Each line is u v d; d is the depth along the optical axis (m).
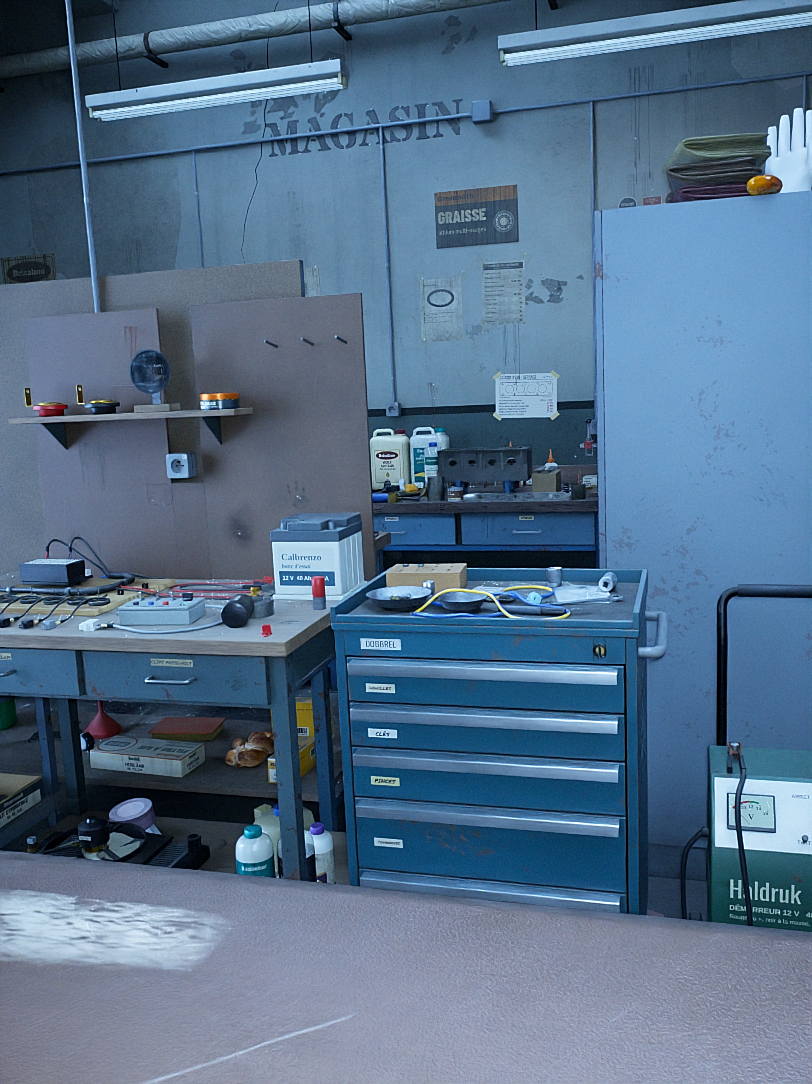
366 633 1.997
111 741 3.197
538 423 4.741
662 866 2.720
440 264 4.741
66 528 2.807
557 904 1.949
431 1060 0.425
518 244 4.626
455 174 4.651
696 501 2.527
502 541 4.202
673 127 4.360
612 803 1.914
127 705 4.475
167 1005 0.471
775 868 1.945
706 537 2.535
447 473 4.350
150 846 2.535
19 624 2.211
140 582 2.633
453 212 4.680
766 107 4.246
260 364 2.562
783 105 4.227
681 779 2.660
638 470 2.553
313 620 2.171
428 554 5.004
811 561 2.475
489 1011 0.453
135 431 2.695
